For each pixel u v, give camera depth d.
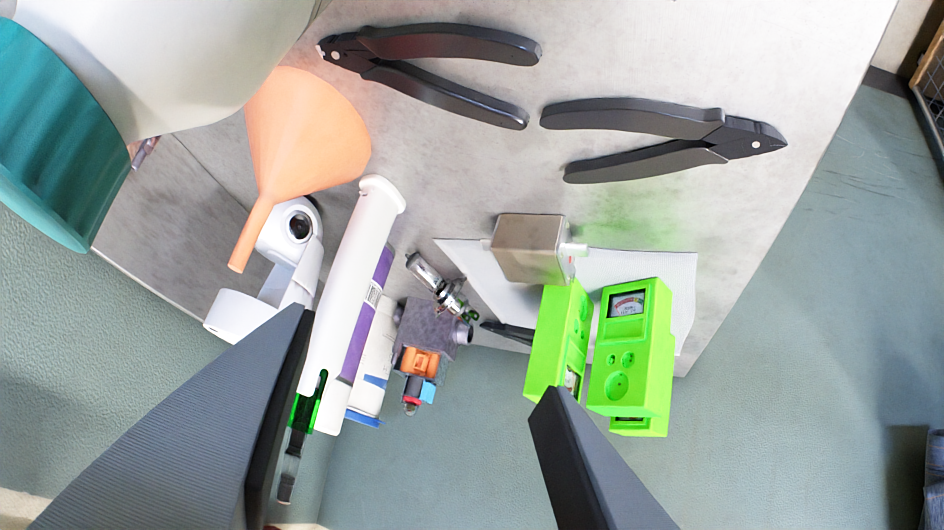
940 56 0.642
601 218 0.270
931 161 0.694
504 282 0.384
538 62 0.162
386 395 0.590
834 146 0.719
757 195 0.217
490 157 0.235
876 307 0.576
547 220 0.274
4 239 0.102
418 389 0.434
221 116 0.058
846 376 0.539
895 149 0.711
